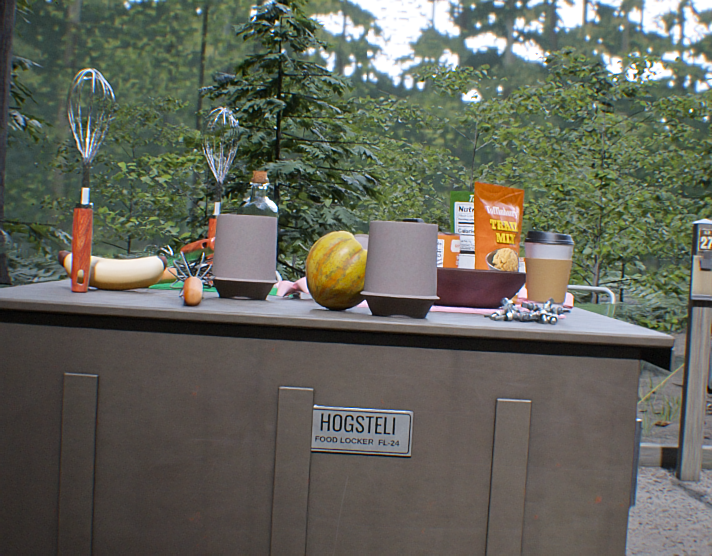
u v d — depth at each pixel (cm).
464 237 249.5
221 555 149.2
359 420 148.9
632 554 461.3
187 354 148.8
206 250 196.9
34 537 149.0
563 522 149.5
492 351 149.1
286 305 168.3
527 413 148.7
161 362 148.8
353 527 149.3
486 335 147.8
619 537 149.6
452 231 251.6
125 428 148.9
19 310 147.5
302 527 148.8
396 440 149.0
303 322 147.6
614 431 149.3
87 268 168.9
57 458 148.9
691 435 621.8
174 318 147.5
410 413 148.9
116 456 148.9
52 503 149.0
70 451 148.4
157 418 148.9
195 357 148.8
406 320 150.3
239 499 149.1
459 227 250.4
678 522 521.9
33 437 148.8
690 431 621.7
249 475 149.1
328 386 149.0
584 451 149.4
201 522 149.2
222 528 149.2
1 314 148.5
